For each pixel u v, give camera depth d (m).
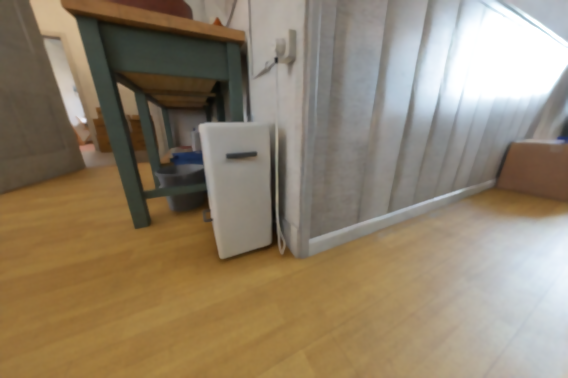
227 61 0.855
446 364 0.364
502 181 1.311
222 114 1.430
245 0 0.820
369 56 0.558
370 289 0.532
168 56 0.757
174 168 1.144
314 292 0.524
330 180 0.626
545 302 0.487
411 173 0.836
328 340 0.407
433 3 0.613
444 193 1.043
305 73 0.485
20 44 1.570
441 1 0.627
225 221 0.598
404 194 0.858
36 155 1.616
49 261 0.660
